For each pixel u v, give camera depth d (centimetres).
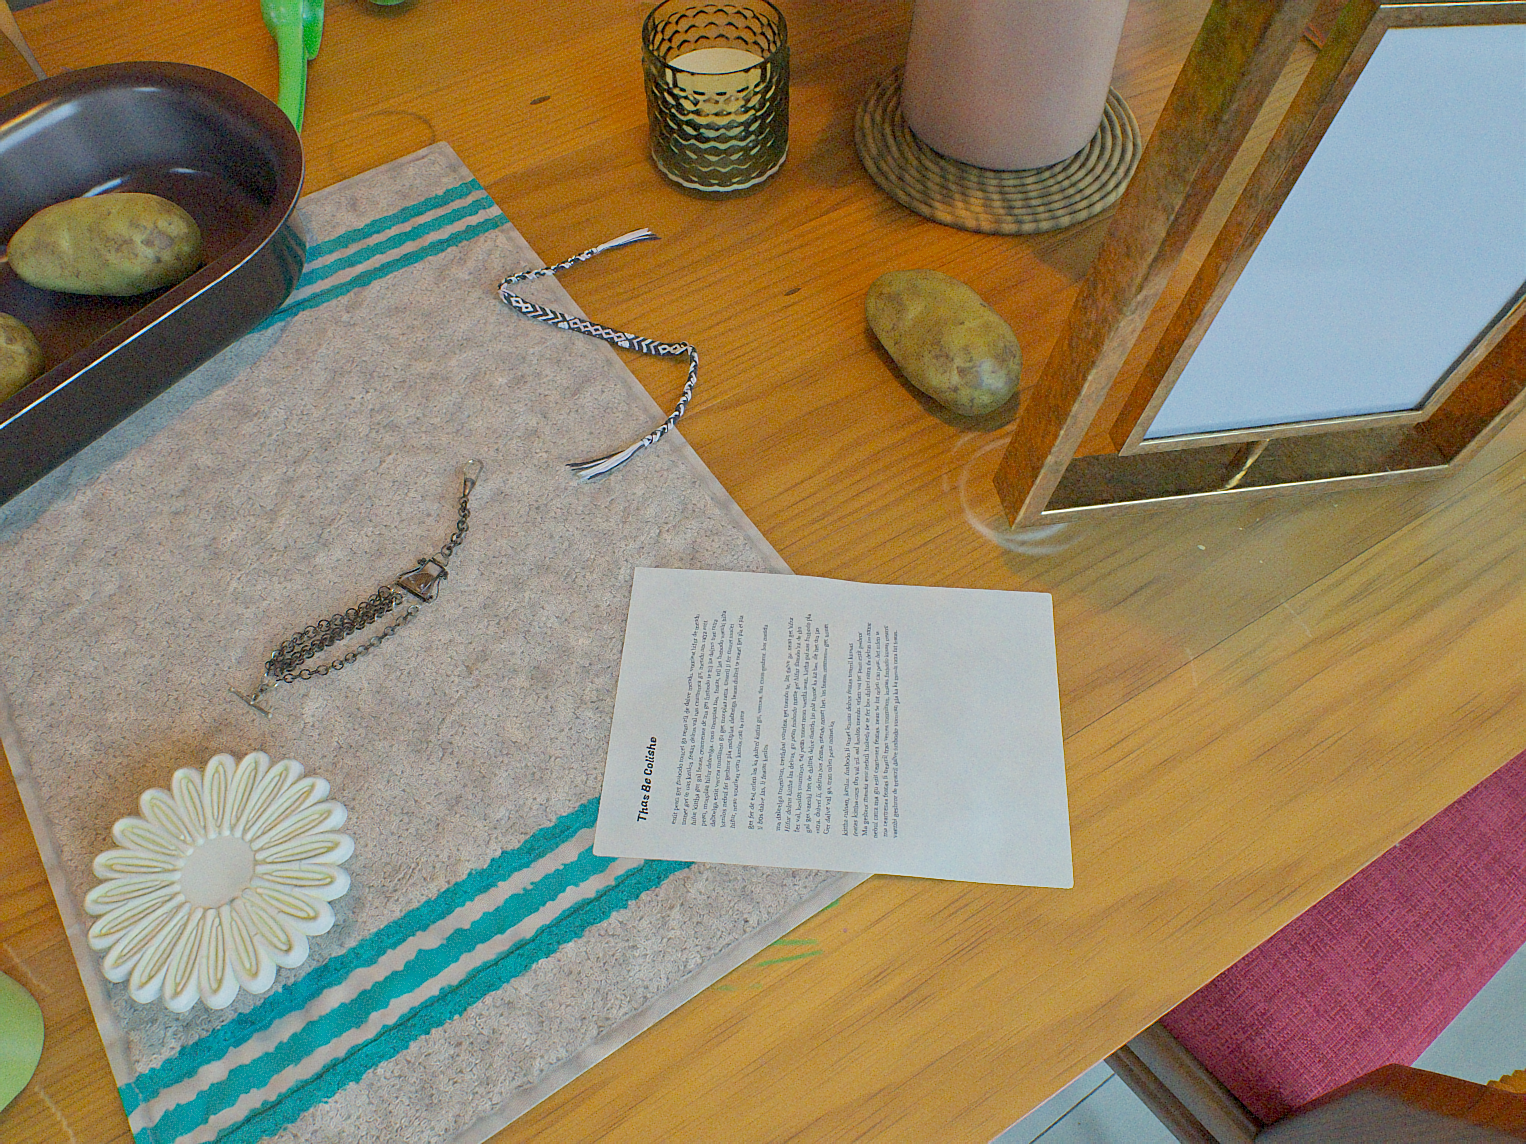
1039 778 50.9
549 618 55.0
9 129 64.7
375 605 54.8
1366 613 55.3
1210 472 56.1
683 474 59.5
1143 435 51.2
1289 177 39.2
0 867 49.1
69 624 55.0
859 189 71.7
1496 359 54.5
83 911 47.6
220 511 58.5
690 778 50.5
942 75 67.7
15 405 53.1
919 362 60.2
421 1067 44.4
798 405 62.4
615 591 55.8
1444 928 76.6
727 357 64.3
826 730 51.7
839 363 64.0
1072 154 71.3
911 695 52.7
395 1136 43.1
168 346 59.7
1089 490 54.6
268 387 62.9
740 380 63.4
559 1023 45.2
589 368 63.4
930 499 59.0
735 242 69.2
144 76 66.5
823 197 71.3
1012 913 47.8
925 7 66.4
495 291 66.6
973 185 70.7
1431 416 58.8
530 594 55.7
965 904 48.0
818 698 52.6
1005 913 47.8
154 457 60.3
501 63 78.8
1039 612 55.4
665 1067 44.7
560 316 65.1
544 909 47.6
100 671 53.6
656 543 57.2
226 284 60.4
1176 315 46.3
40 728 52.1
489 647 54.2
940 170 71.4
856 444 61.0
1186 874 48.6
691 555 56.8
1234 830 49.6
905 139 73.2
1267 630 54.8
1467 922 76.9
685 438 61.3
